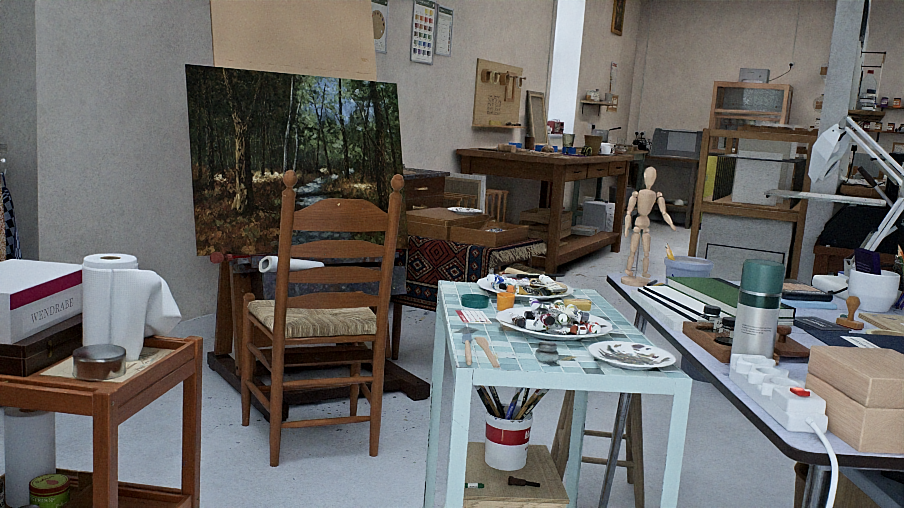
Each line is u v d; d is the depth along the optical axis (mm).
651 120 10324
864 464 1070
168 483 2457
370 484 2545
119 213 3383
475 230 3552
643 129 10381
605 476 2278
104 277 1825
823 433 1132
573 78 8444
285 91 3367
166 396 3159
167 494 2075
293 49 3408
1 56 3027
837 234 3913
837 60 4330
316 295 2535
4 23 2999
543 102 7520
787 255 4726
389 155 3610
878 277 1942
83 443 2690
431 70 5604
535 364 1497
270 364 2600
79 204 3202
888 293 1947
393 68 5156
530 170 5938
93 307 1837
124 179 3382
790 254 4873
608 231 7805
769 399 1192
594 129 8561
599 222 7734
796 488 2134
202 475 2524
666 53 10146
